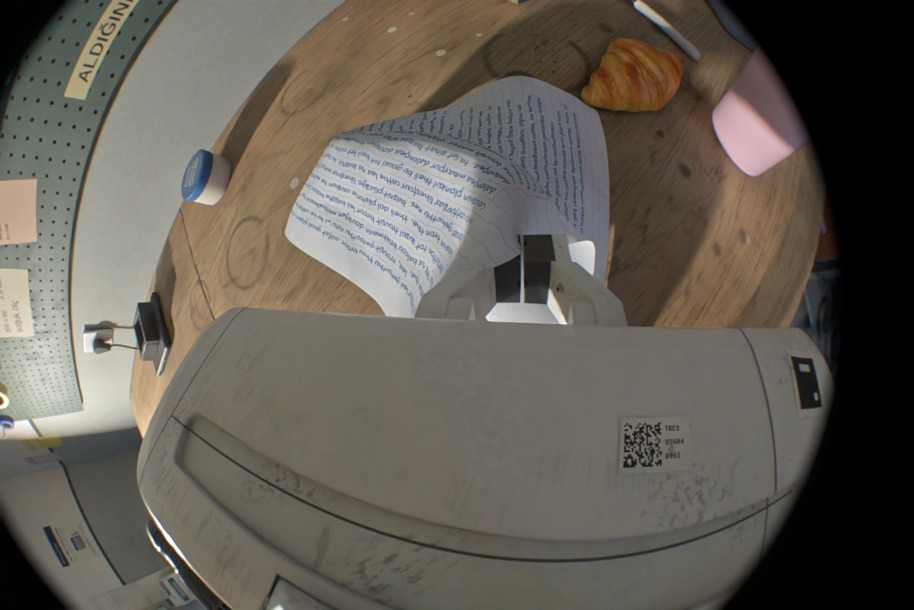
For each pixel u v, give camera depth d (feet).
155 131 0.794
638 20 0.290
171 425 0.180
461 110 0.531
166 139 0.873
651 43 0.302
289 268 0.825
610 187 0.459
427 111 0.572
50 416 1.038
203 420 0.188
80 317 1.073
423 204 0.390
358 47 0.722
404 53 0.650
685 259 0.383
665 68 0.244
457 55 0.583
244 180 0.942
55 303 0.782
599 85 0.379
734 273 0.306
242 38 0.702
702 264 0.359
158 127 0.790
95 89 0.363
